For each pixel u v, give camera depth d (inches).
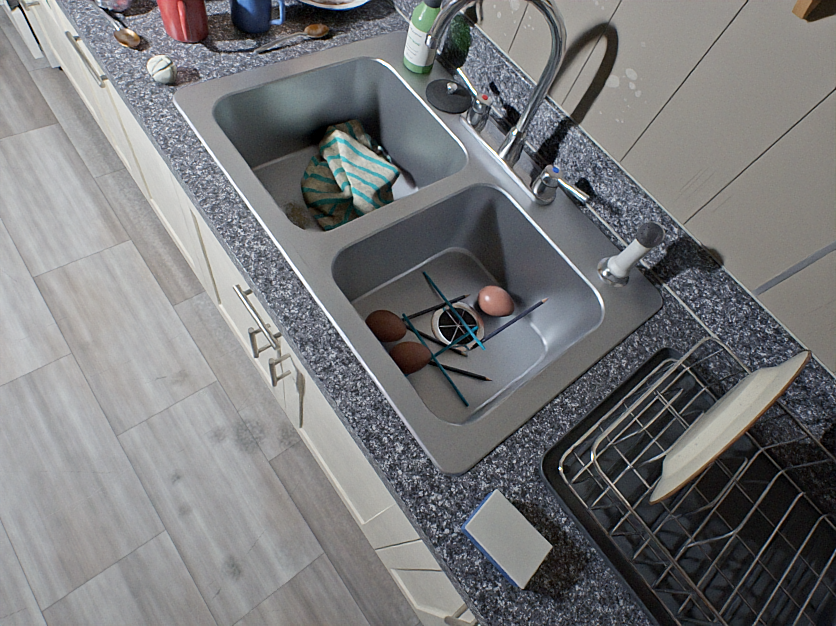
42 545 48.78
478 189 36.11
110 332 59.89
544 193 35.16
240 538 52.89
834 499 30.05
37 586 47.23
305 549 53.78
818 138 24.64
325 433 43.21
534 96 32.15
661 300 34.30
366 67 40.14
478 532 23.35
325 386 26.23
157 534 51.37
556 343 37.69
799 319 29.52
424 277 39.72
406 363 33.61
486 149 37.12
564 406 28.88
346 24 40.97
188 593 49.63
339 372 26.77
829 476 30.75
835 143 24.20
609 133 33.61
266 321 38.39
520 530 23.83
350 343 27.57
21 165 67.65
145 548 50.58
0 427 52.67
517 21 35.13
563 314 36.72
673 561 21.47
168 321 62.13
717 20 25.65
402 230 33.76
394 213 32.58
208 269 50.65
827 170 24.97
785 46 23.95
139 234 66.79
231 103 34.95
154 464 54.33
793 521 28.50
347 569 53.78
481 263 41.48
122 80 32.86
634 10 28.62
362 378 26.91
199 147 31.70
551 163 38.11
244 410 59.16
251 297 38.64
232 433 57.65
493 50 37.37
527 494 25.96
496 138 37.36
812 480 30.33
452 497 25.03
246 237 29.39
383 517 38.60
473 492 25.38
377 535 45.28
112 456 53.78
